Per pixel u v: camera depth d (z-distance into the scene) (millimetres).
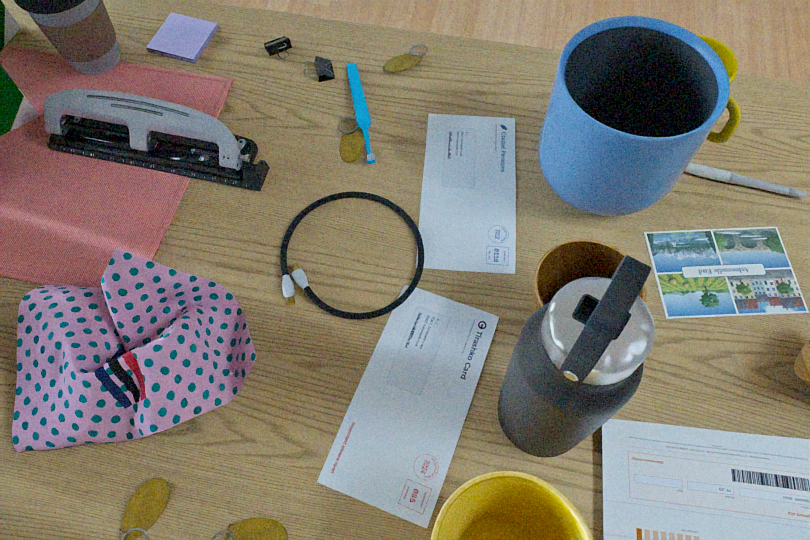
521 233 715
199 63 843
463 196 738
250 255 705
